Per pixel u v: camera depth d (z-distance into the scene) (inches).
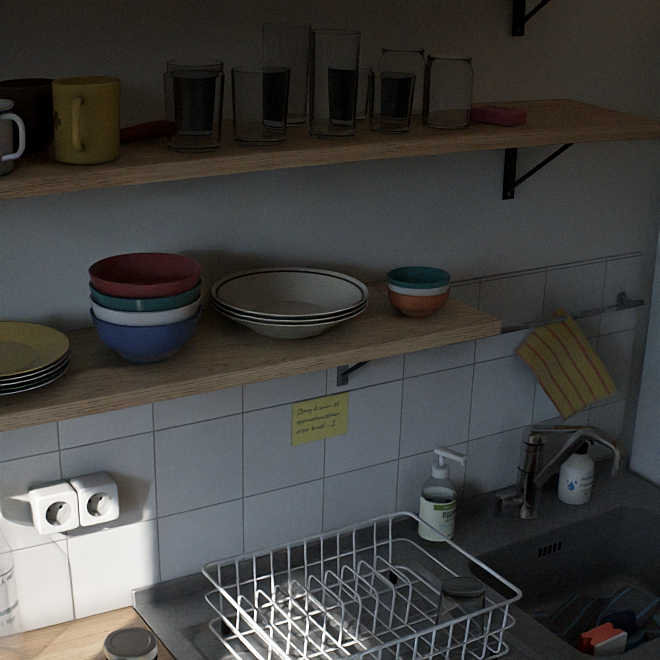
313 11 65.85
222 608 69.27
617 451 74.63
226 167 55.03
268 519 75.03
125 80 61.19
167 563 71.88
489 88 74.27
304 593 72.37
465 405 81.11
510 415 83.81
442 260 76.57
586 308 84.64
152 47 61.40
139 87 61.75
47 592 67.84
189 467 70.56
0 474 63.88
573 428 81.01
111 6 59.40
